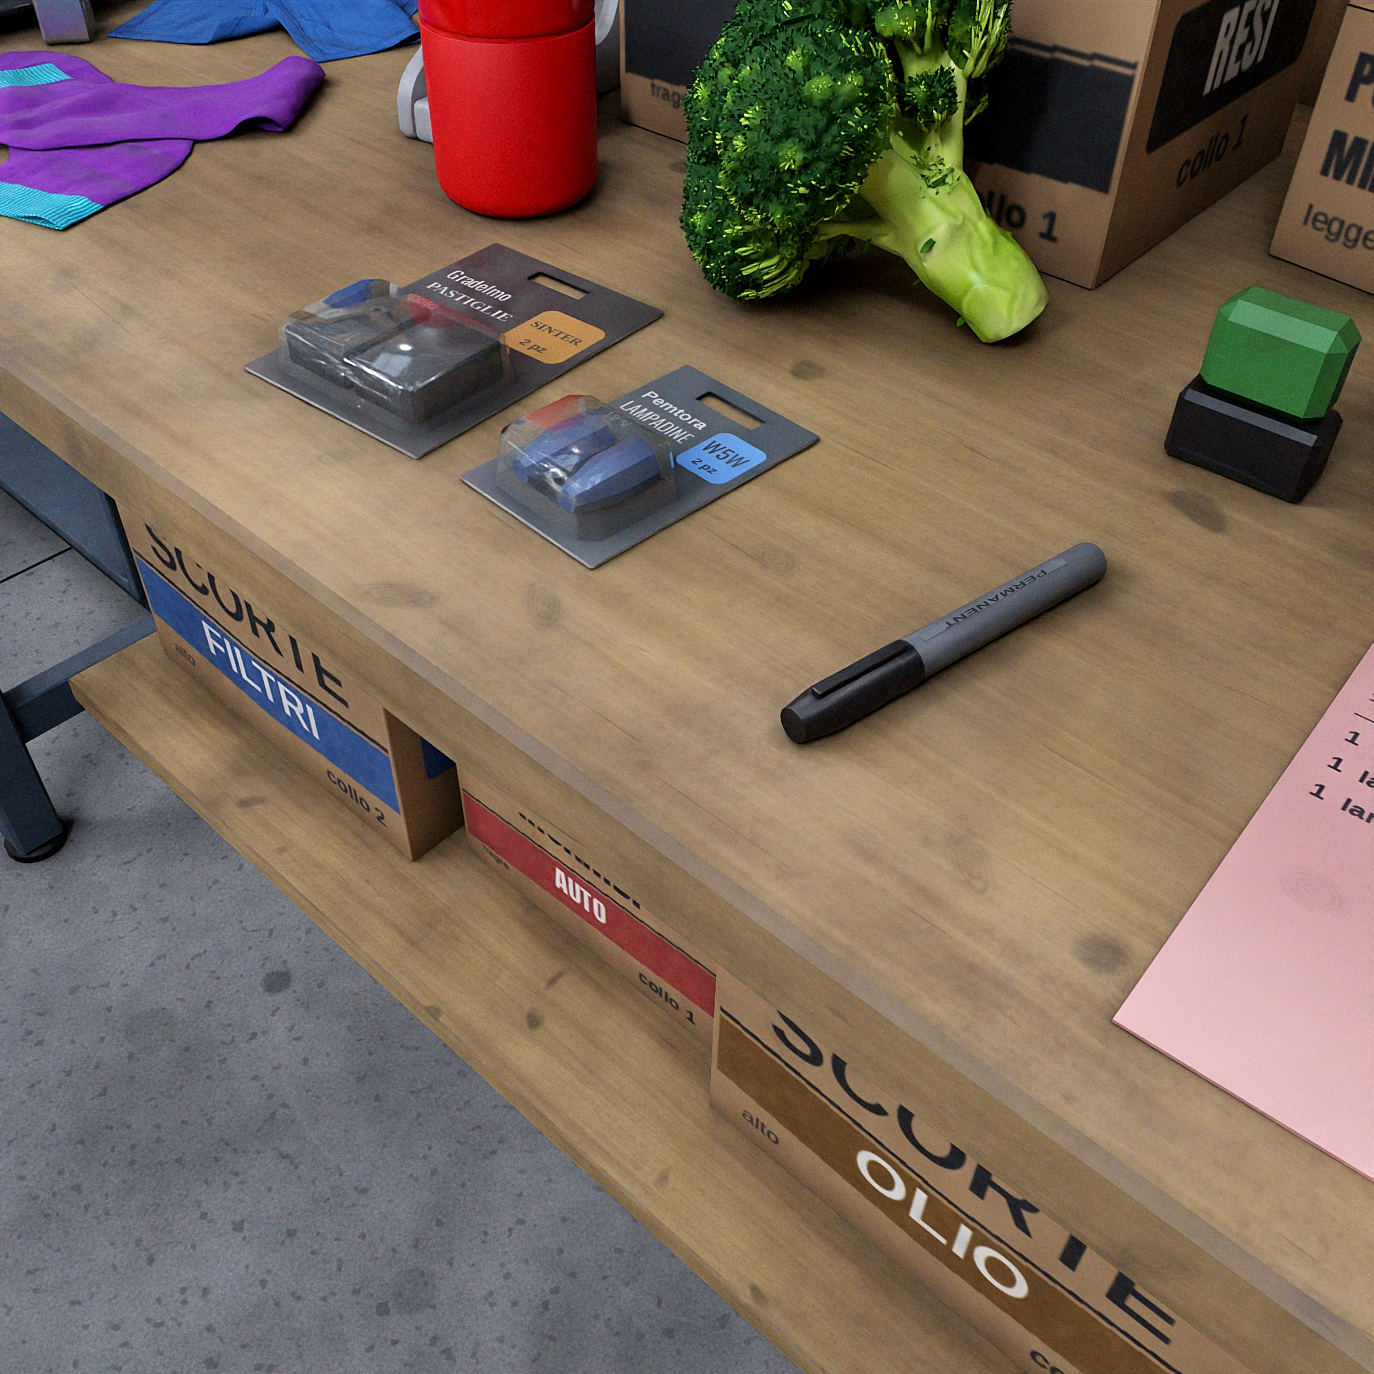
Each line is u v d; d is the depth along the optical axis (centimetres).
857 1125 89.3
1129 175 60.6
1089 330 60.9
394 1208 118.5
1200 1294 31.9
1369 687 44.1
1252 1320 31.1
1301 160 63.4
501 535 49.2
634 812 39.8
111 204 68.5
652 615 46.1
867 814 39.9
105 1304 111.9
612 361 58.1
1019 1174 34.7
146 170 70.8
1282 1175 31.9
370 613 45.9
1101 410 56.1
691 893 39.2
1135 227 64.0
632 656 44.6
